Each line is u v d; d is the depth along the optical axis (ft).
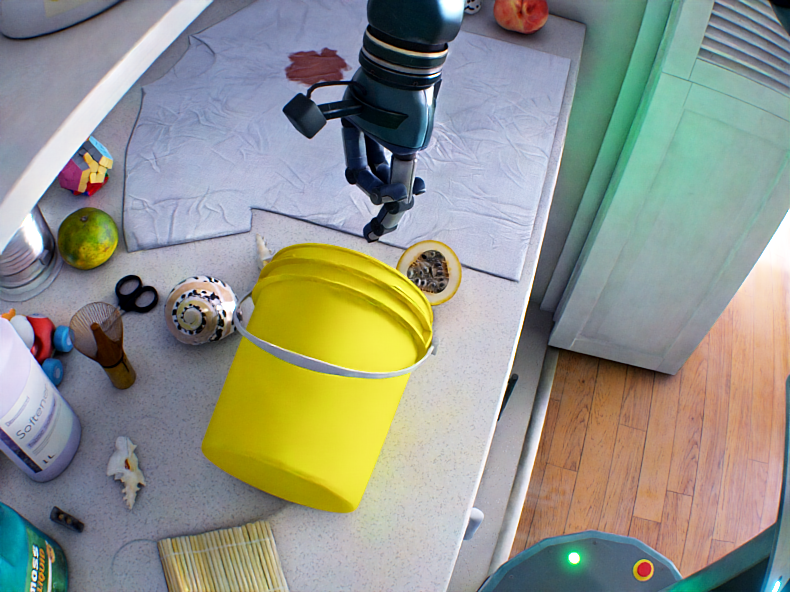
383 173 1.712
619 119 4.238
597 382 5.717
